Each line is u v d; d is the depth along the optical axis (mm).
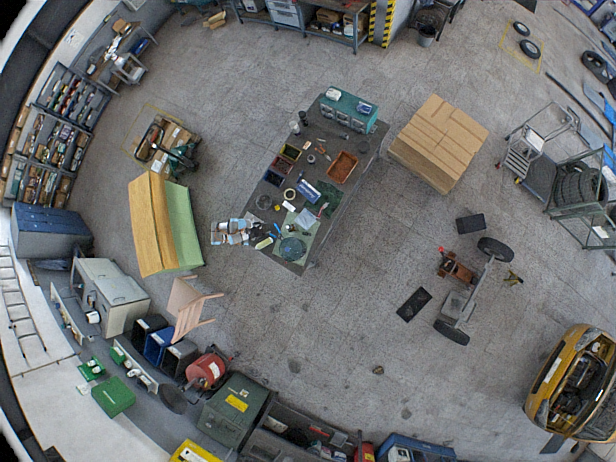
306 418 2615
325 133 2144
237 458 1841
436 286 2936
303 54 3054
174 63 3039
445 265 2823
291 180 2121
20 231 1103
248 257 2919
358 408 2851
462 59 3091
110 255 2876
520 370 2897
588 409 1687
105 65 2150
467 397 2873
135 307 2527
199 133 2981
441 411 2860
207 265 2905
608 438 1320
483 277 2682
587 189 2175
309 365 2871
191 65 3036
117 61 2222
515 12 3210
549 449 2808
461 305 2927
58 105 1703
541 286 2955
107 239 2886
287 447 1943
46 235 1703
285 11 2535
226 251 2918
